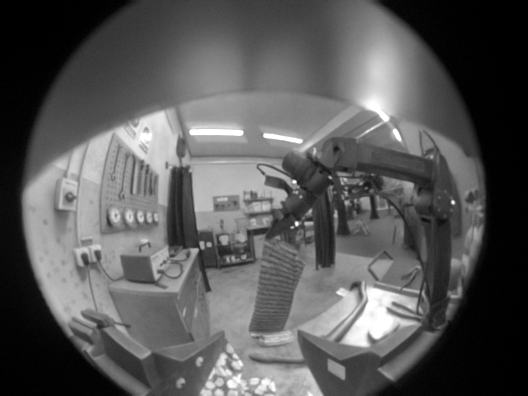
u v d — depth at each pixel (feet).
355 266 5.602
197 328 1.716
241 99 5.959
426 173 0.317
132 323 0.973
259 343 0.722
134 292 1.187
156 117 3.429
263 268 0.990
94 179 1.136
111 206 1.577
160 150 4.298
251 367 0.465
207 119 7.180
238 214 12.358
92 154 1.019
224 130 8.575
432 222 0.270
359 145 0.585
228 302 4.652
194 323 1.684
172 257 3.144
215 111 6.606
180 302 1.592
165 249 2.372
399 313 0.420
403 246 4.656
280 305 0.924
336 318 0.841
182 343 1.198
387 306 0.602
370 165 0.565
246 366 0.476
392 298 0.675
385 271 1.560
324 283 5.051
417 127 1.571
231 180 12.673
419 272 0.877
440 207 0.228
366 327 0.540
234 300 4.813
